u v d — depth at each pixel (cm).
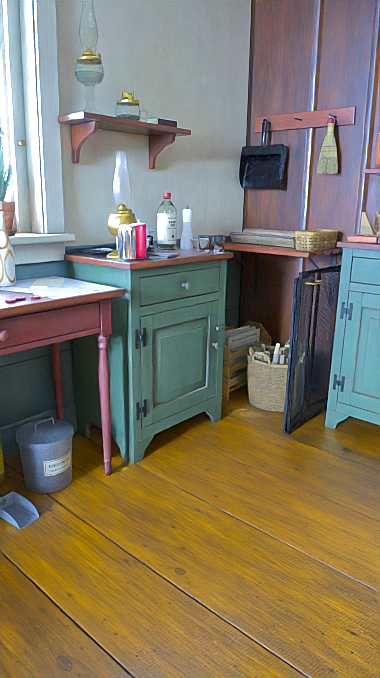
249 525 156.0
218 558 140.9
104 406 174.2
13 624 116.5
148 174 221.1
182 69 223.6
